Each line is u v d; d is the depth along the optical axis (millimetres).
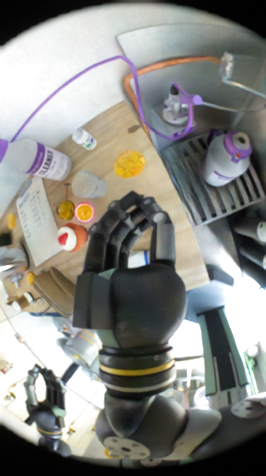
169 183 275
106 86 203
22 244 442
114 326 70
